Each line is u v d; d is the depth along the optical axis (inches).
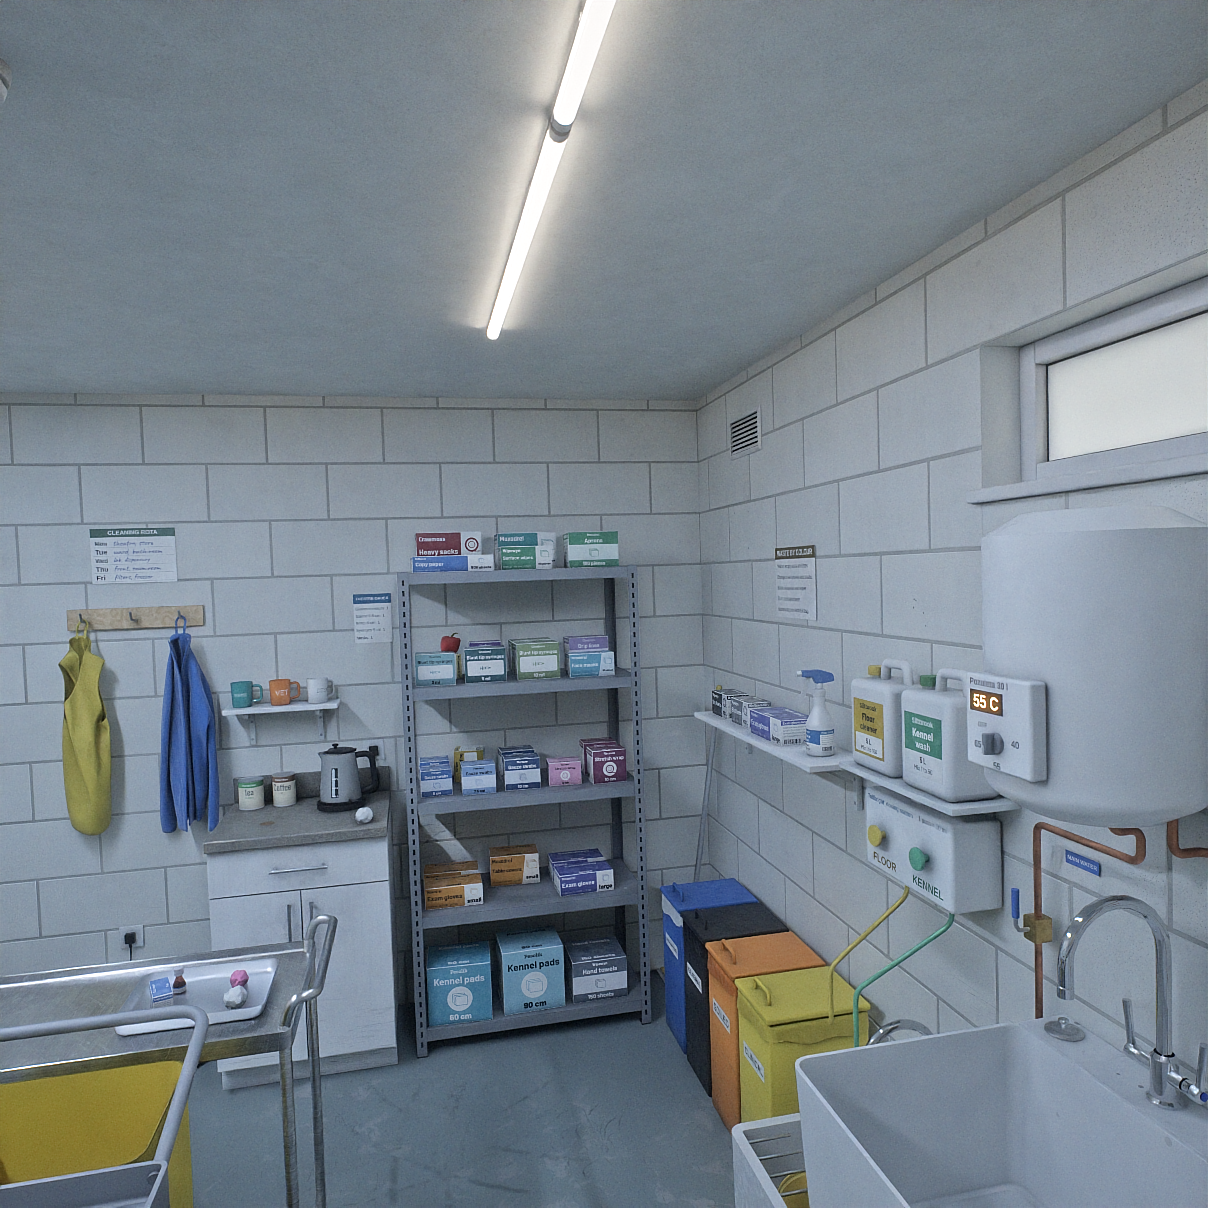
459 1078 117.98
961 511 77.38
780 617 116.56
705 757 148.95
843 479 98.28
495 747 140.98
